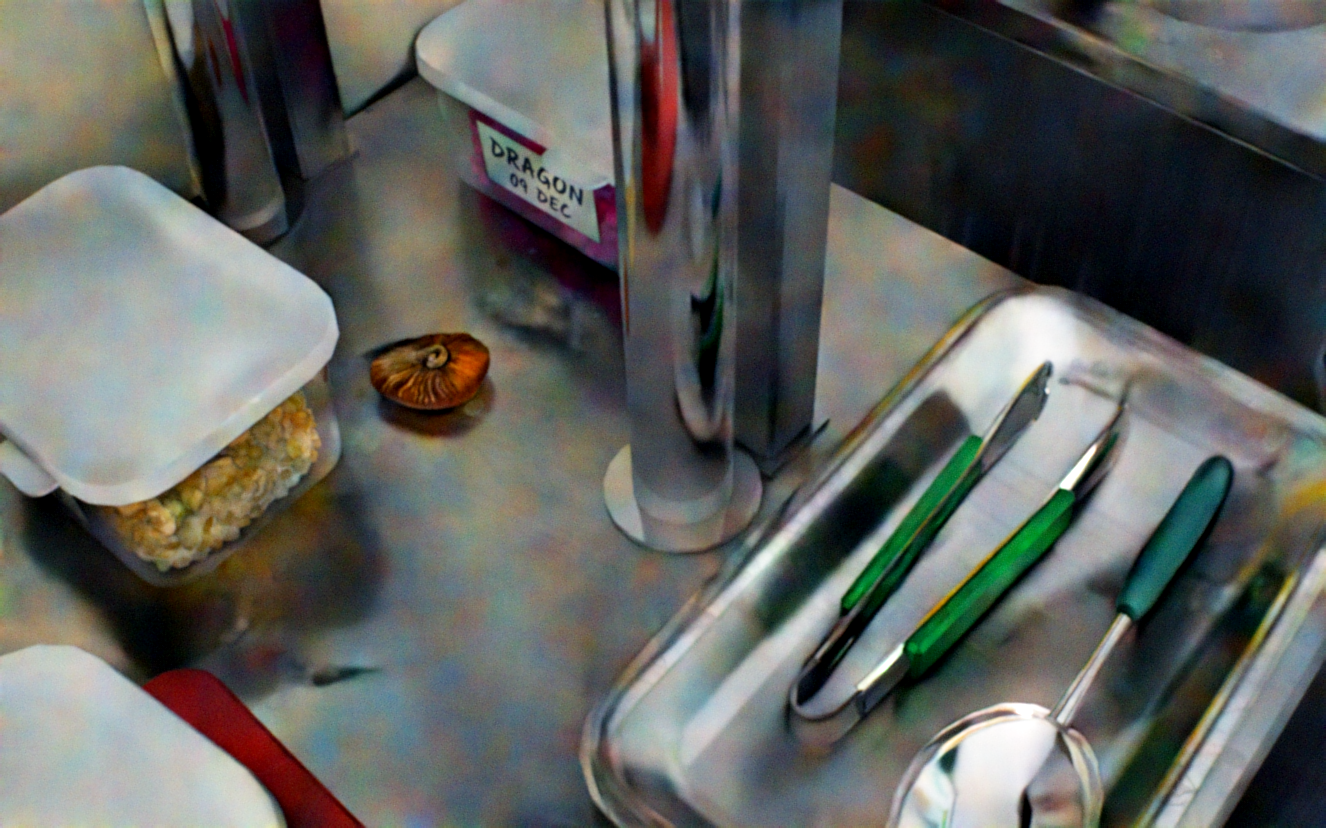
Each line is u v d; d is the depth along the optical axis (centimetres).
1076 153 67.8
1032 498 54.6
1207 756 44.8
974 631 50.7
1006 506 54.3
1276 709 48.0
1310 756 81.2
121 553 51.8
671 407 49.3
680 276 44.9
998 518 54.0
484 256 64.7
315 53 64.6
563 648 50.9
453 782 47.4
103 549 54.3
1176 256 67.4
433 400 57.4
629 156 42.1
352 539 54.3
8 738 37.8
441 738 48.6
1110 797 45.7
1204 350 69.5
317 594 52.7
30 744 37.7
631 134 41.4
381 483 56.1
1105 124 65.6
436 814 46.7
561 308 62.3
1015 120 69.2
